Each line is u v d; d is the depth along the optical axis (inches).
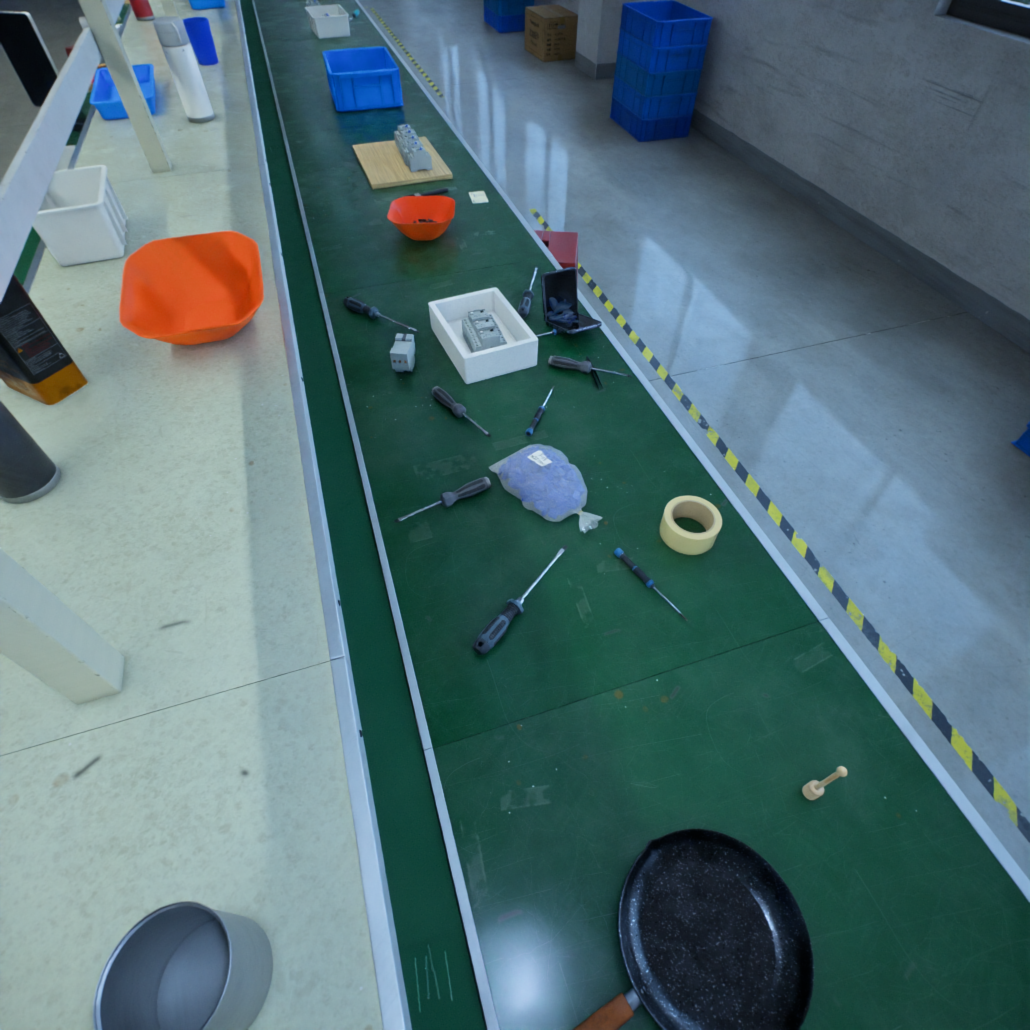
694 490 46.80
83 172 44.20
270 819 19.46
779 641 38.37
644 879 29.47
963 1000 26.87
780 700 35.85
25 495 27.89
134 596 24.90
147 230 46.16
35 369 31.21
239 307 38.73
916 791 32.56
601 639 38.42
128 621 24.14
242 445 30.77
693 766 33.37
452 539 43.60
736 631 38.83
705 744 34.15
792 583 41.17
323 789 20.06
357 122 100.39
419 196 76.07
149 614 24.35
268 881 18.34
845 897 29.39
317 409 52.89
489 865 30.23
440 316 57.25
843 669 37.15
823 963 27.71
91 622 24.11
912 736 34.43
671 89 166.68
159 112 63.69
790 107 146.07
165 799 19.84
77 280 41.30
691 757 33.68
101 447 30.64
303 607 24.59
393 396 54.08
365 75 99.87
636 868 29.24
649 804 32.09
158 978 16.54
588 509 45.50
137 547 26.54
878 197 129.41
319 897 18.08
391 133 97.10
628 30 167.29
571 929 28.52
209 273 39.42
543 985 27.16
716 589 40.90
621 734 34.50
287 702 21.99
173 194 50.40
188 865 18.61
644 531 44.14
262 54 127.24
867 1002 26.82
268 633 23.81
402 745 34.06
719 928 28.36
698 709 35.47
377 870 18.49
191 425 31.74
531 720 35.01
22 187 27.99
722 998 26.70
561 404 53.44
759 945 27.92
